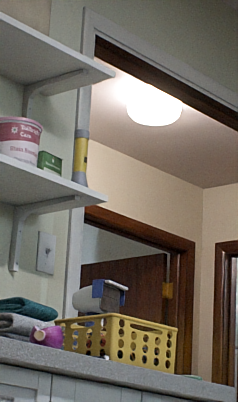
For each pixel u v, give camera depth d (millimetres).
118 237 6542
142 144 5525
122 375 2296
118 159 5644
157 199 5856
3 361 2080
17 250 2926
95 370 2232
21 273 2957
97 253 6620
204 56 3825
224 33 3951
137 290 6093
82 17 3323
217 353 5844
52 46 2803
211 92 3814
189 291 5940
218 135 5342
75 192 2809
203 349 5926
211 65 3852
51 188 2785
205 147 5521
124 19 3491
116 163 5626
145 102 4734
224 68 3916
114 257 6521
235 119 3993
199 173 5936
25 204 2941
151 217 5791
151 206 5805
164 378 2406
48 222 3071
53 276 3054
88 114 3279
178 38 3715
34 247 3012
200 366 5911
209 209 6146
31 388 2140
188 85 3724
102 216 5458
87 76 2982
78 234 3146
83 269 6404
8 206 2956
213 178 6010
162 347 2505
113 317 2401
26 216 2948
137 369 2338
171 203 5950
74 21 3293
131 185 5697
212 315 5945
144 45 3532
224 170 5864
